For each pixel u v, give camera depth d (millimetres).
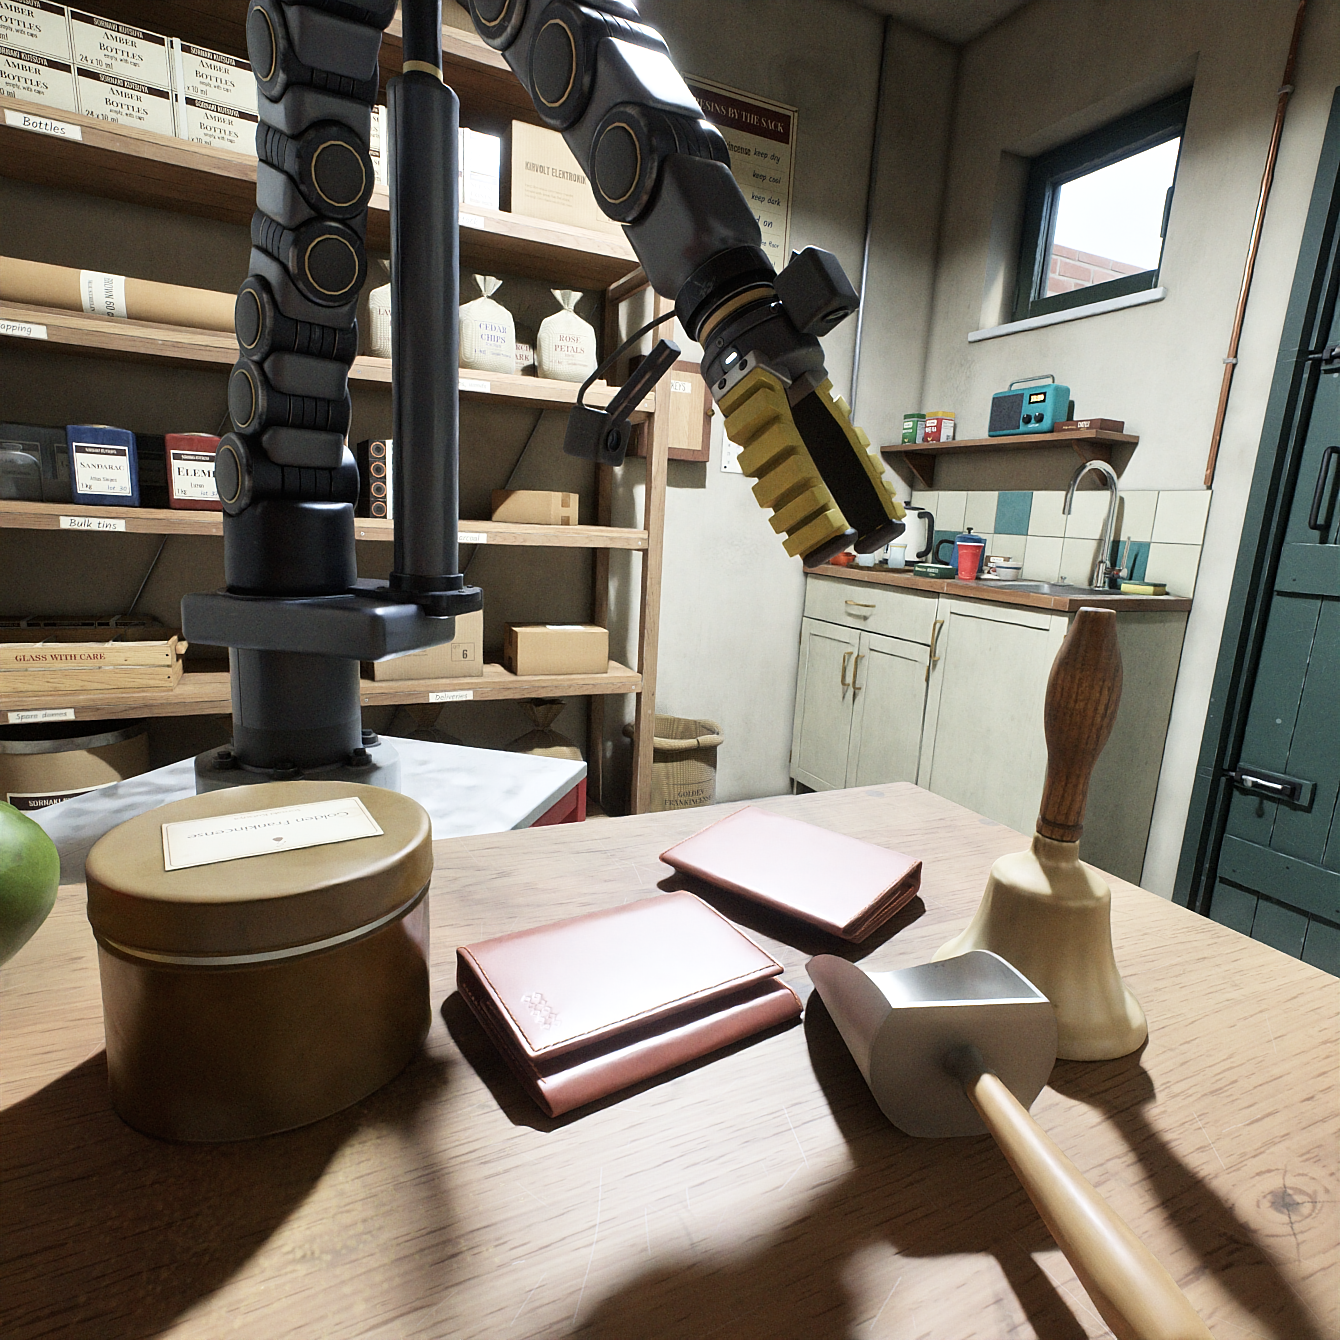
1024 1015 246
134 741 1871
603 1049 269
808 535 311
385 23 503
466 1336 183
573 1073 257
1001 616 2176
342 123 528
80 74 1543
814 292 314
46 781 1738
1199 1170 244
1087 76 2418
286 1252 201
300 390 596
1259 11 2011
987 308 2816
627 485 2629
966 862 461
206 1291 191
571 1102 250
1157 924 398
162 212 1965
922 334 3019
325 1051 239
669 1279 199
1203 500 2144
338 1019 240
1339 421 1946
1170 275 2213
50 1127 237
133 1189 217
